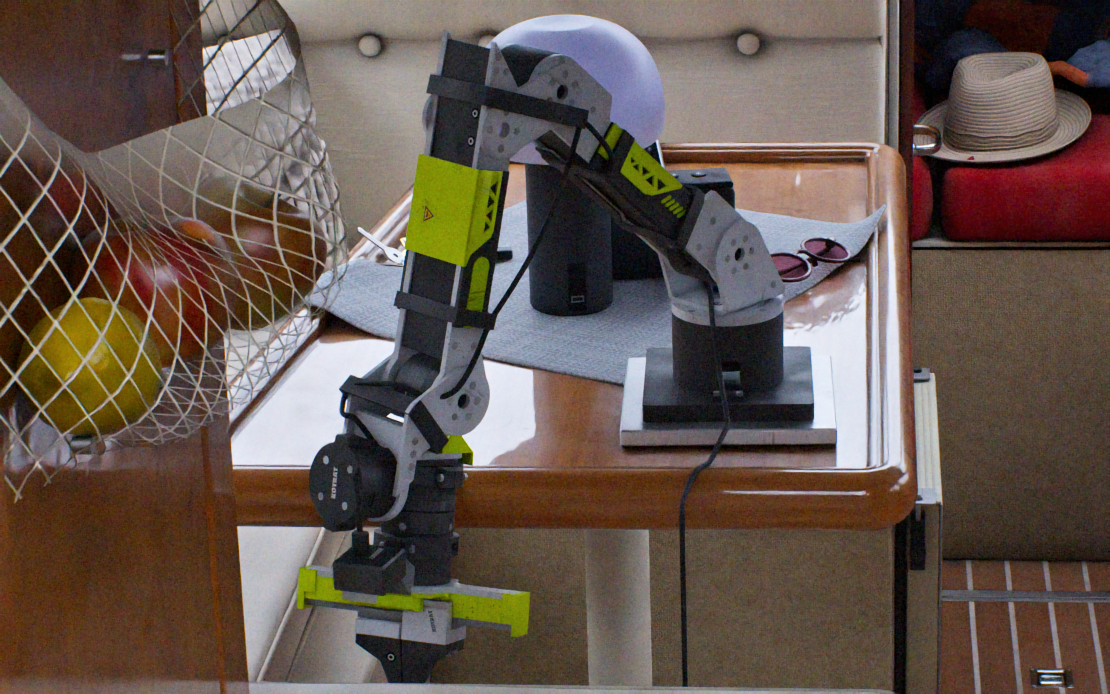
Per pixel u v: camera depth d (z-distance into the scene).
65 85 1.301
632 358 2.686
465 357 2.333
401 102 3.802
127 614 1.413
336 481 2.307
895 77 3.811
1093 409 4.497
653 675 3.450
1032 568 4.561
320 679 3.014
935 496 3.388
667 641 3.434
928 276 4.451
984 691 4.180
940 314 4.469
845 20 3.718
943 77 4.772
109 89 1.377
